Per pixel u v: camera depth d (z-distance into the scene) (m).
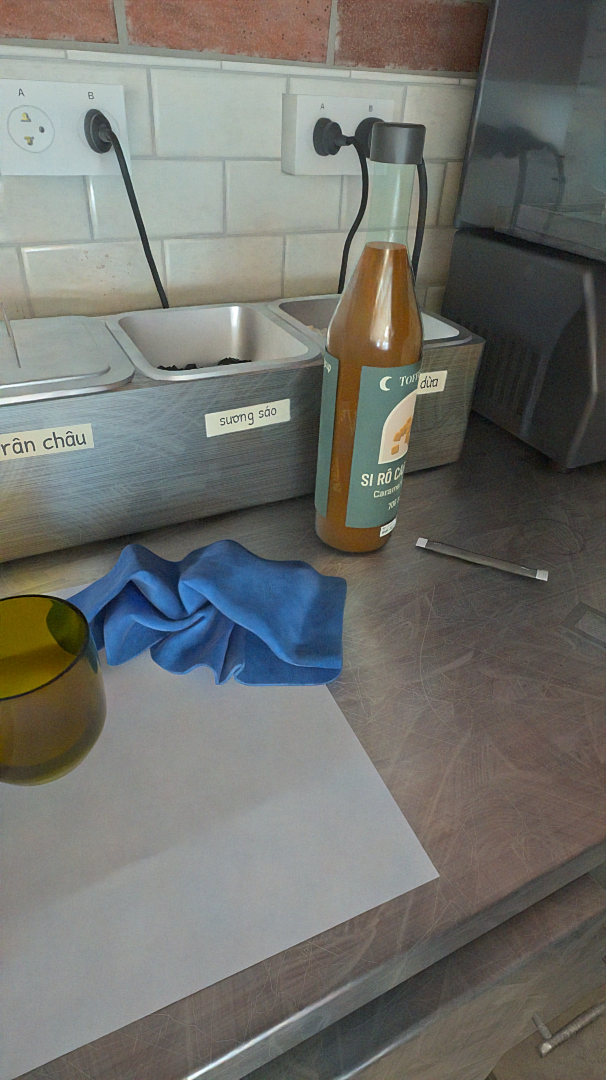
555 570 0.529
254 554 0.495
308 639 0.439
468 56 0.736
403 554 0.537
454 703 0.408
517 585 0.510
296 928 0.293
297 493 0.587
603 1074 0.971
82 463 0.475
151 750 0.367
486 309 0.697
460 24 0.712
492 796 0.355
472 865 0.322
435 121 0.760
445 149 0.785
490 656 0.444
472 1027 0.380
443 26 0.705
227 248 0.733
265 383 0.507
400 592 0.496
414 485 0.633
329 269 0.805
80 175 0.630
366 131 0.672
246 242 0.739
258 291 0.779
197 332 0.630
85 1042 0.255
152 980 0.274
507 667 0.436
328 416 0.472
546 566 0.533
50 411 0.442
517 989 0.376
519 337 0.663
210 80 0.634
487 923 0.322
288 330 0.578
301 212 0.748
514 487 0.639
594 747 0.385
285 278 0.787
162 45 0.602
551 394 0.641
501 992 0.357
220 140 0.668
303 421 0.544
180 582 0.425
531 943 0.352
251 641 0.440
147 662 0.423
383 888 0.310
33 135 0.565
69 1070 0.248
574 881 0.382
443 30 0.707
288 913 0.299
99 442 0.472
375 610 0.478
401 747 0.379
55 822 0.329
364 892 0.308
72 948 0.282
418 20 0.690
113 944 0.284
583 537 0.571
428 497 0.615
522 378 0.672
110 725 0.380
